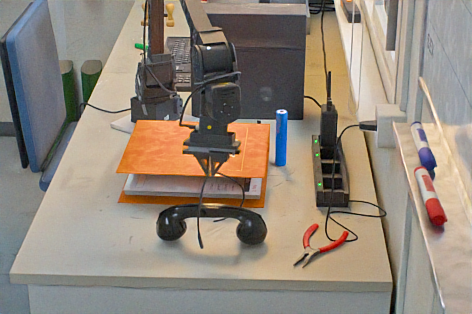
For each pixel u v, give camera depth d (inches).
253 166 82.63
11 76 107.13
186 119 98.01
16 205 142.59
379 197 88.46
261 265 73.77
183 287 72.55
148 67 92.03
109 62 114.68
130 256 74.84
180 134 88.61
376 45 91.67
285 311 73.67
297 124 98.20
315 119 99.39
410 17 69.06
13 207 142.02
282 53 95.99
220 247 76.16
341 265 73.80
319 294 72.90
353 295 72.85
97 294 73.55
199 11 76.50
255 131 89.30
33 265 73.52
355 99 82.25
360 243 76.80
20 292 121.61
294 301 73.25
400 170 74.75
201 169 82.06
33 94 108.99
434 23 57.43
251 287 72.35
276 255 75.10
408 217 68.25
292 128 97.28
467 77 47.57
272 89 97.68
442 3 54.81
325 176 84.07
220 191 82.86
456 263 42.61
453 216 46.50
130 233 78.07
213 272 72.83
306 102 103.56
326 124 88.92
